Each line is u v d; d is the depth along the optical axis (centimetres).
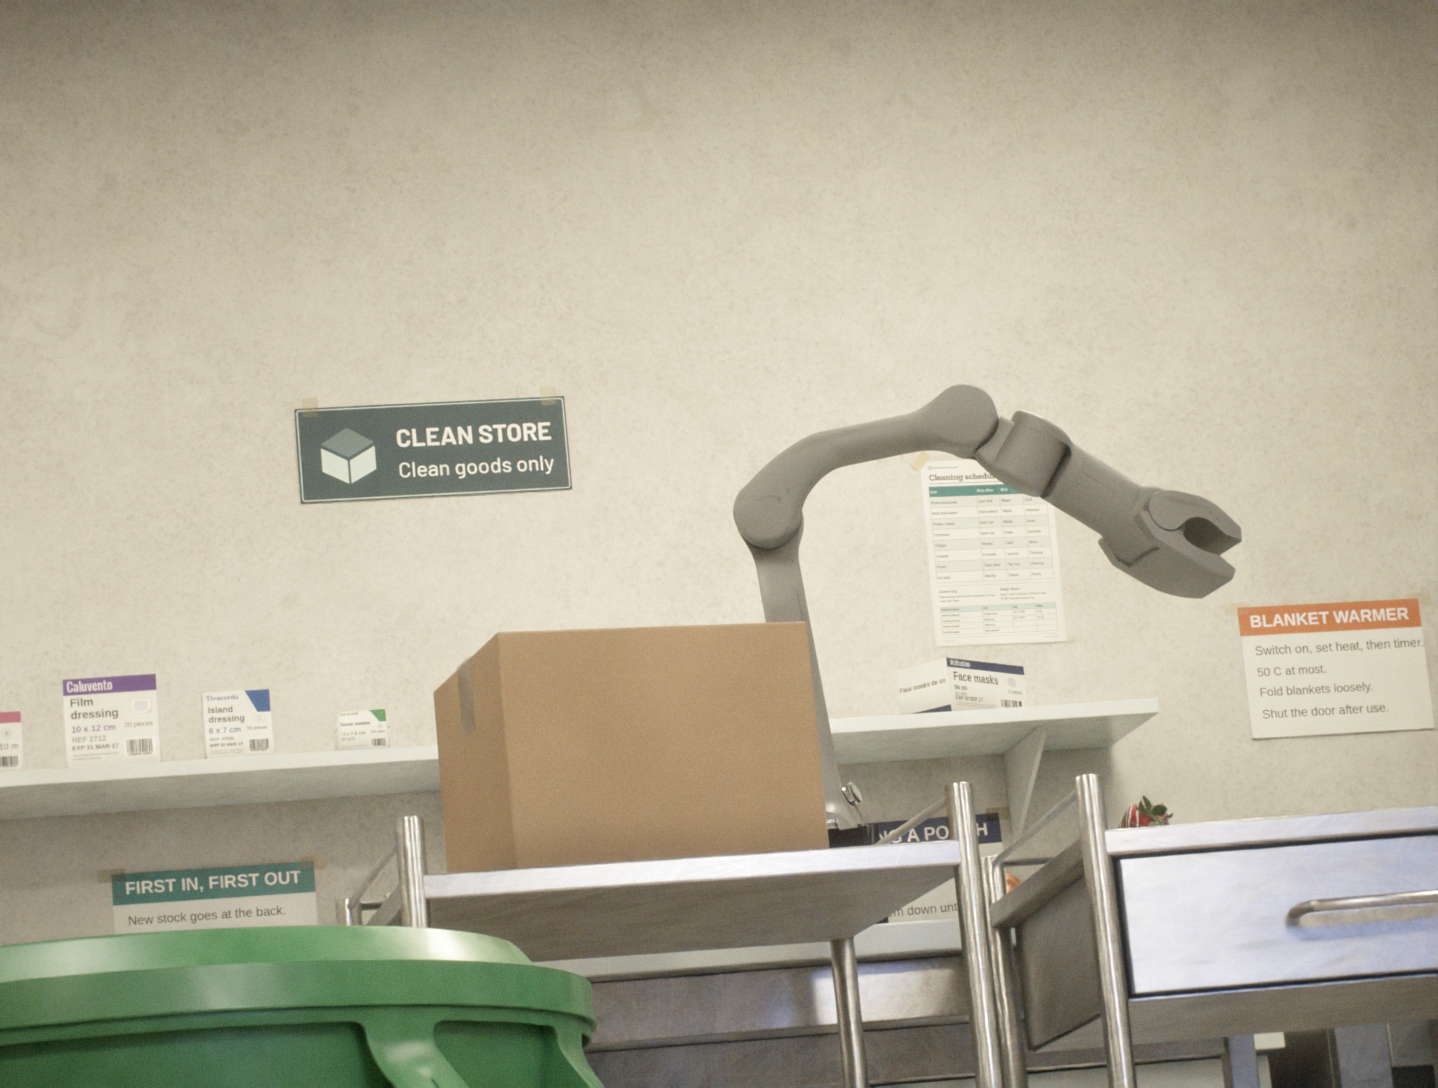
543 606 609.1
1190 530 409.5
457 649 605.5
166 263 611.9
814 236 629.9
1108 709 589.5
